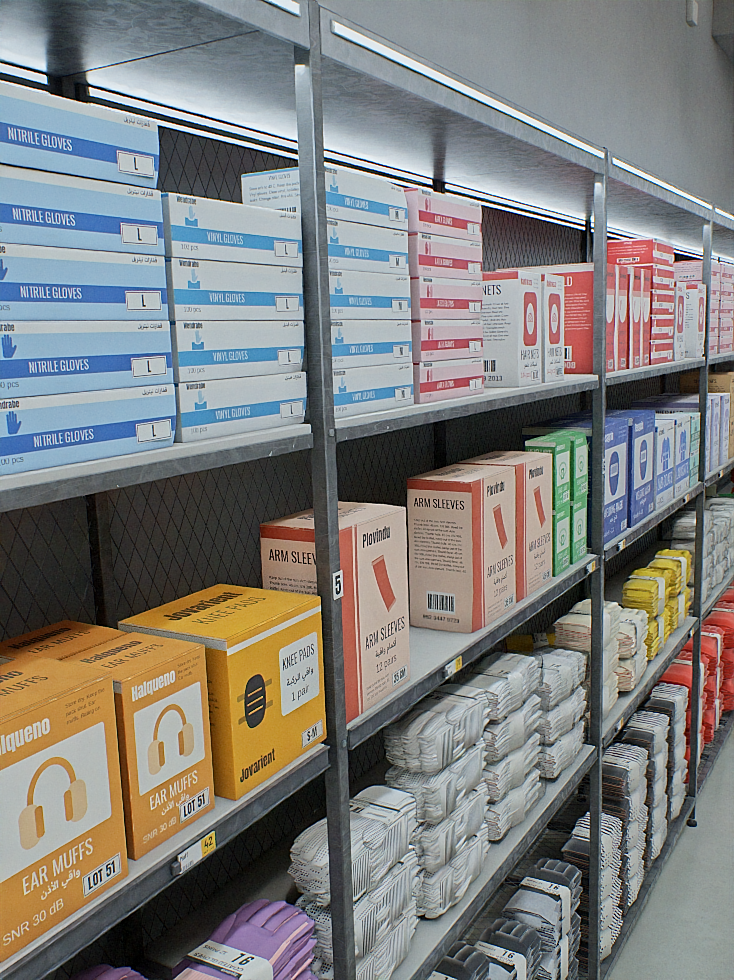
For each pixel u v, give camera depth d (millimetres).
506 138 1893
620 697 2684
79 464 881
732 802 3730
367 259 1326
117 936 1583
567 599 3592
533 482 1944
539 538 1993
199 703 1077
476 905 1758
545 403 3181
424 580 1749
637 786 2834
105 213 899
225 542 1763
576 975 2491
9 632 1391
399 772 1688
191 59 1293
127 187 920
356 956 1436
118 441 927
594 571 2333
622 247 2670
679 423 2998
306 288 1208
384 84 1455
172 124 1557
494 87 2749
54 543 1454
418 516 1733
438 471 1807
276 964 1232
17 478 820
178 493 1688
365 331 1329
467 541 1691
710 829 3536
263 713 1165
